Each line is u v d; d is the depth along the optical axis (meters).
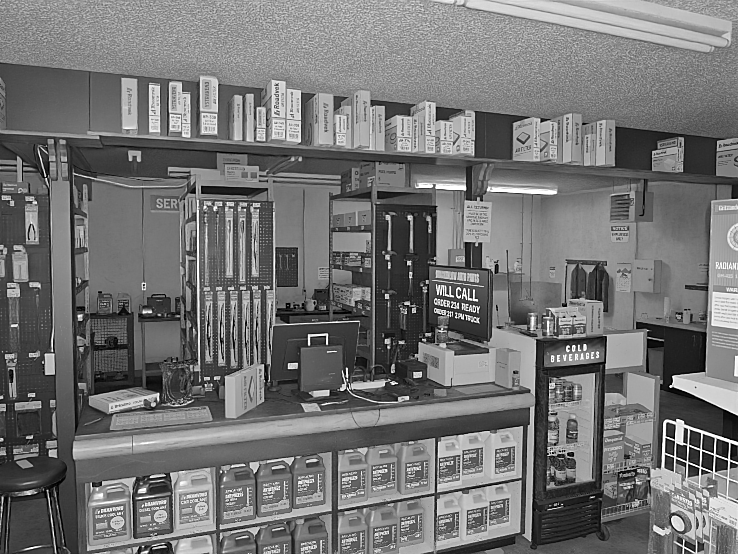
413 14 2.288
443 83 3.268
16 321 3.902
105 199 7.803
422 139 3.472
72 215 3.156
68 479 3.098
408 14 2.288
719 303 1.689
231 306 4.459
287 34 2.514
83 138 2.871
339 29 2.453
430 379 3.673
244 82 3.267
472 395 3.287
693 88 3.307
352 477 3.096
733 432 5.050
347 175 5.755
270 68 3.005
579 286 9.417
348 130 3.372
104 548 2.620
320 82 3.263
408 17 2.318
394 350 5.046
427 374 3.696
